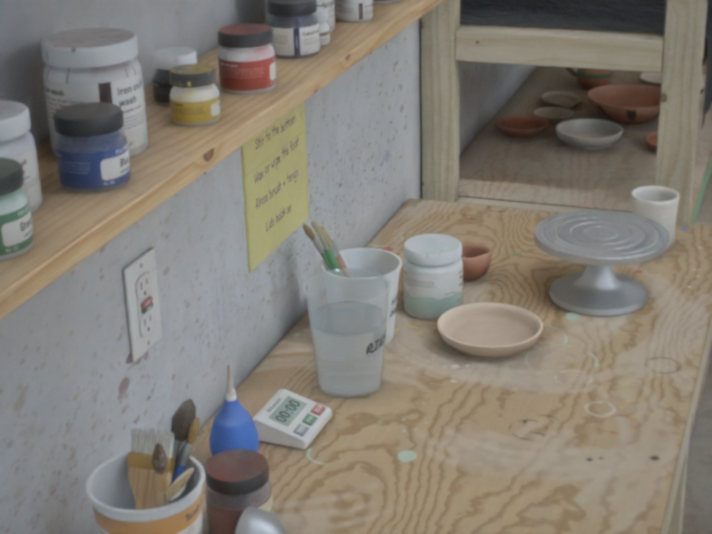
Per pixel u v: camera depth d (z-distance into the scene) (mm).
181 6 1493
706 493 3115
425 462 1566
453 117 2425
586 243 1918
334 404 1704
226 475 1397
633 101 3011
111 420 1439
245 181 1713
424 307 1926
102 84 1151
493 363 1801
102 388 1413
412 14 1763
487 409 1682
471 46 2362
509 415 1666
